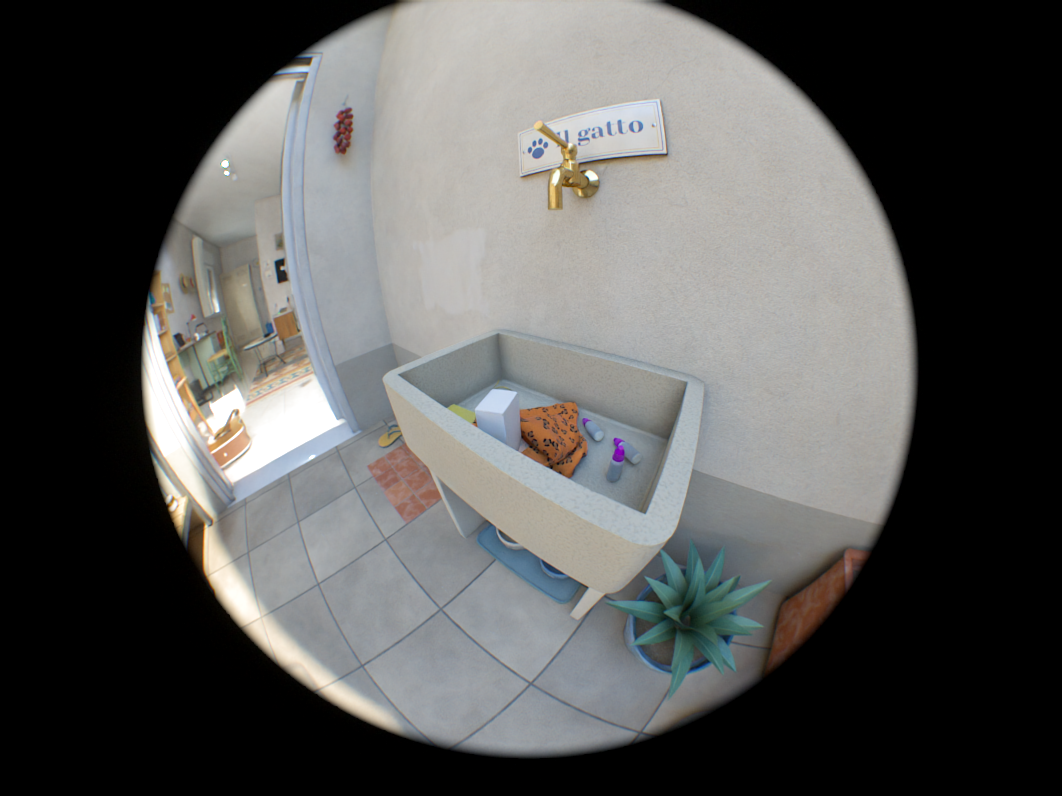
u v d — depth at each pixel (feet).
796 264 0.660
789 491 0.931
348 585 1.502
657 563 1.838
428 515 2.514
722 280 0.960
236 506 1.723
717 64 0.354
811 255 0.584
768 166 0.545
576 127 1.012
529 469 0.742
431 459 1.247
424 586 1.710
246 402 4.460
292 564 1.442
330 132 1.832
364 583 1.583
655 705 0.516
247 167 3.349
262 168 4.139
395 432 3.721
